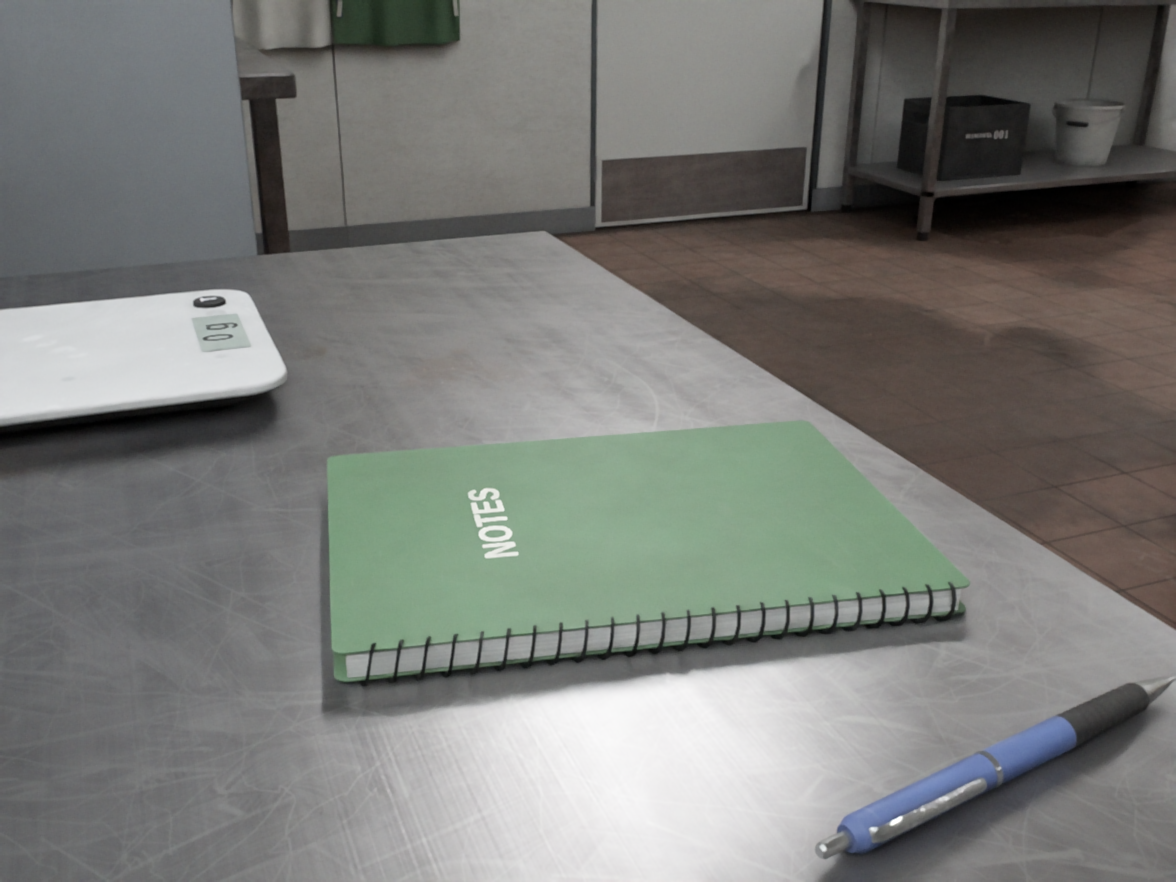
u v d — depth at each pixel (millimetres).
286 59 4134
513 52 4418
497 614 377
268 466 509
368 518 438
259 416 561
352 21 4134
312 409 570
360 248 858
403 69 4293
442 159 4468
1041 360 3372
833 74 4948
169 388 544
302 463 512
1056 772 326
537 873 290
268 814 309
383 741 337
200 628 391
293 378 609
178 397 539
